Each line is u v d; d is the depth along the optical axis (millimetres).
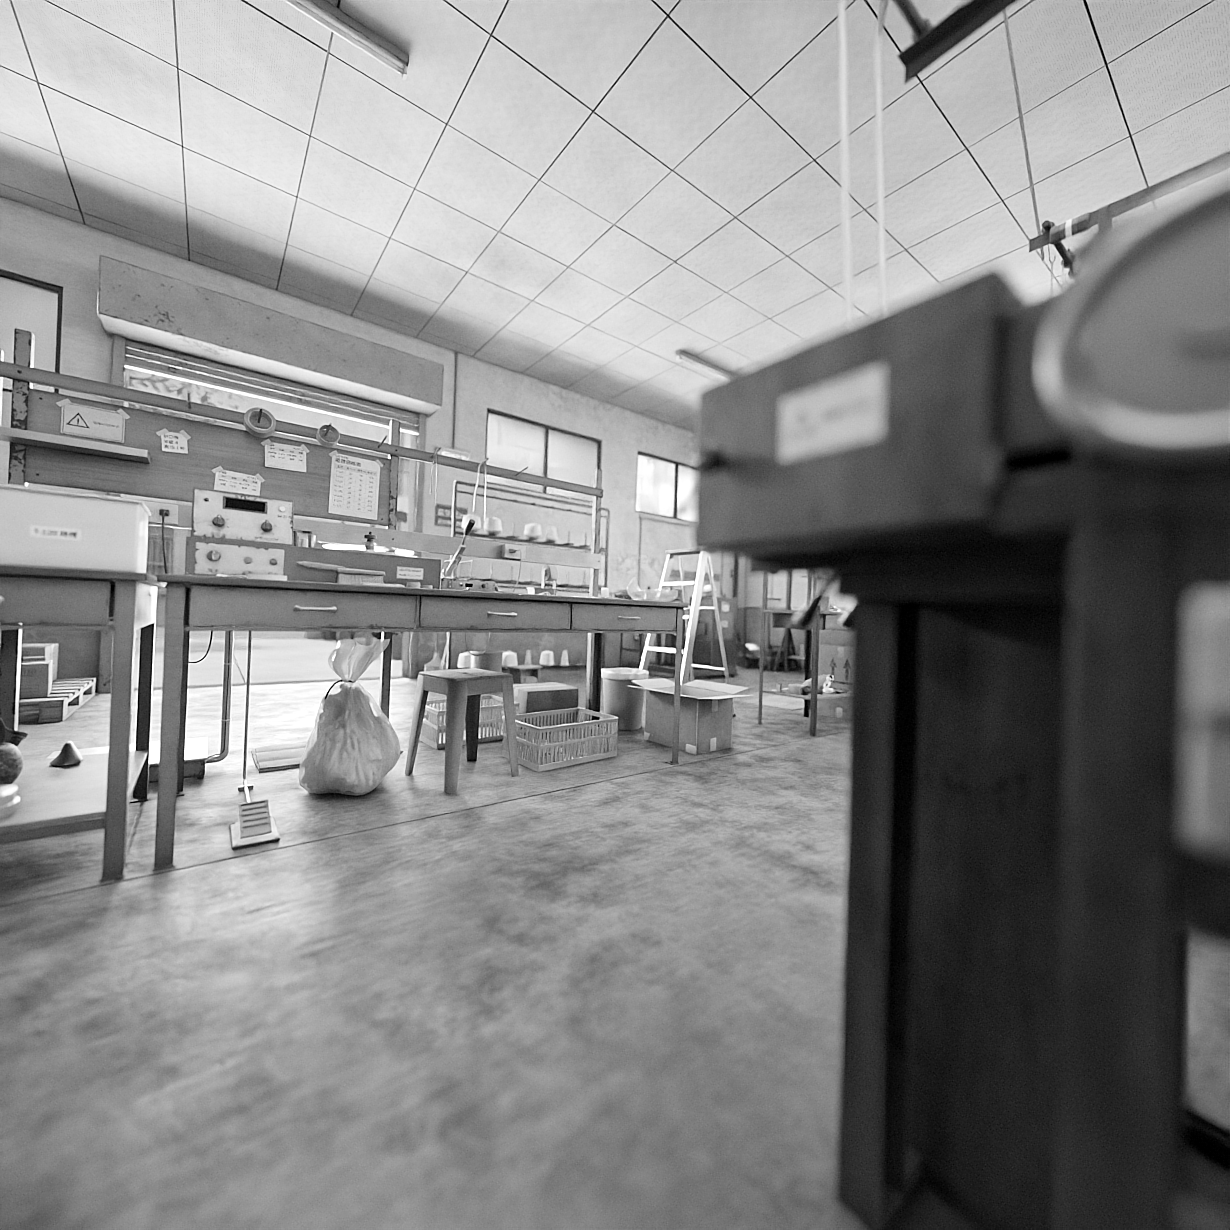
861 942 631
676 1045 904
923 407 420
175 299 3978
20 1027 898
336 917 1240
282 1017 936
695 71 2688
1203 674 254
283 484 2238
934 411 414
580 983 1046
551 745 2454
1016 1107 622
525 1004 986
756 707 4372
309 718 3377
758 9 2408
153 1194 654
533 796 2092
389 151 3221
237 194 3604
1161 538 317
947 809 689
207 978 1027
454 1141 729
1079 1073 338
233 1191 659
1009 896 633
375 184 3477
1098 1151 330
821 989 1053
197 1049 865
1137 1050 318
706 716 2852
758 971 1100
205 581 1469
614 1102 795
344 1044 883
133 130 3143
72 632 3949
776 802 2118
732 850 1667
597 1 2399
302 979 1032
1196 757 255
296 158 3296
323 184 3493
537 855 1587
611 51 2609
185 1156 699
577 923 1247
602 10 2434
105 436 1903
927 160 3159
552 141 3113
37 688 3119
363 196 3582
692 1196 670
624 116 2942
